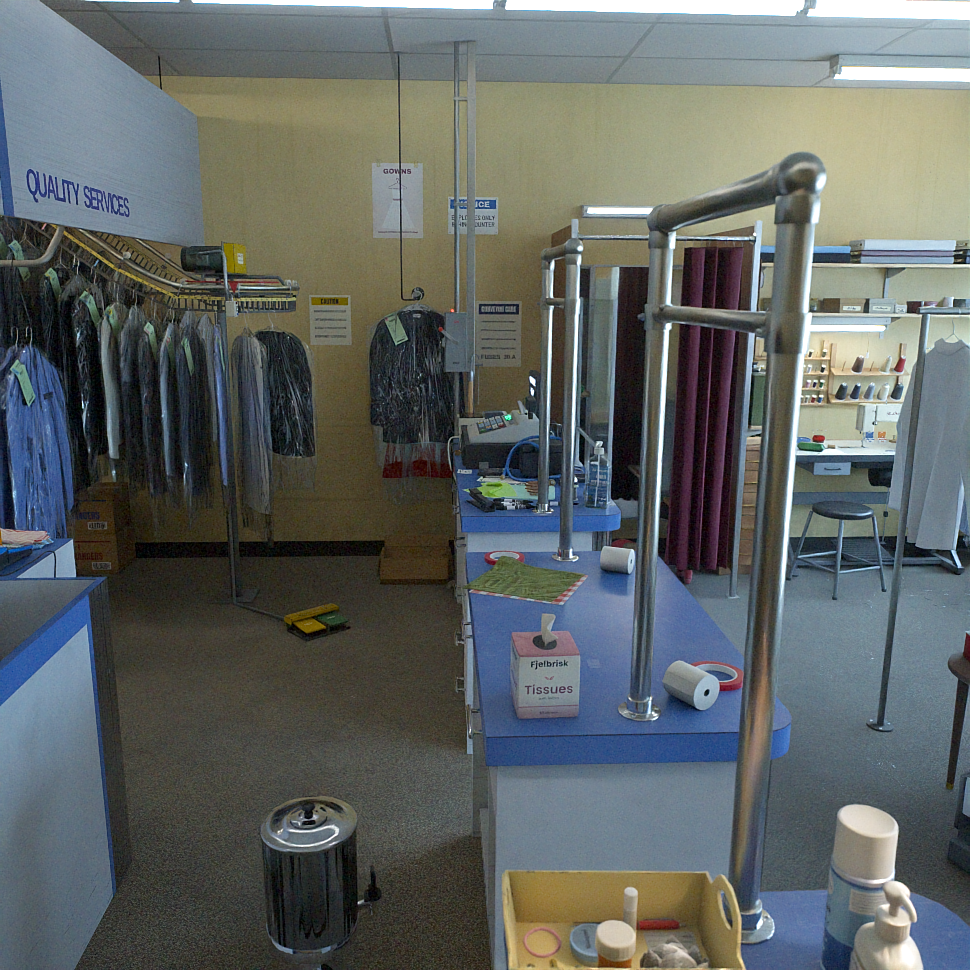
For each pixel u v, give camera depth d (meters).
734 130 5.292
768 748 1.032
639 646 1.602
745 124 5.288
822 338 5.589
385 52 4.543
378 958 2.286
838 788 3.081
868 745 3.375
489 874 2.273
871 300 5.310
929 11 3.521
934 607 4.860
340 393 5.513
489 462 3.865
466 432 4.169
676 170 5.325
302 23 4.060
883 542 5.641
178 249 5.281
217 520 5.648
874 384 5.669
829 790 3.069
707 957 1.034
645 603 1.583
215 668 4.026
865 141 5.343
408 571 5.153
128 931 2.377
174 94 5.097
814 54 4.539
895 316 5.328
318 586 5.145
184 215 4.863
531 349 5.513
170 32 4.215
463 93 5.173
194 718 3.557
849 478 5.797
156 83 5.080
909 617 4.708
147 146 4.244
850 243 5.400
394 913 2.451
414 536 5.385
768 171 0.944
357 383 5.505
